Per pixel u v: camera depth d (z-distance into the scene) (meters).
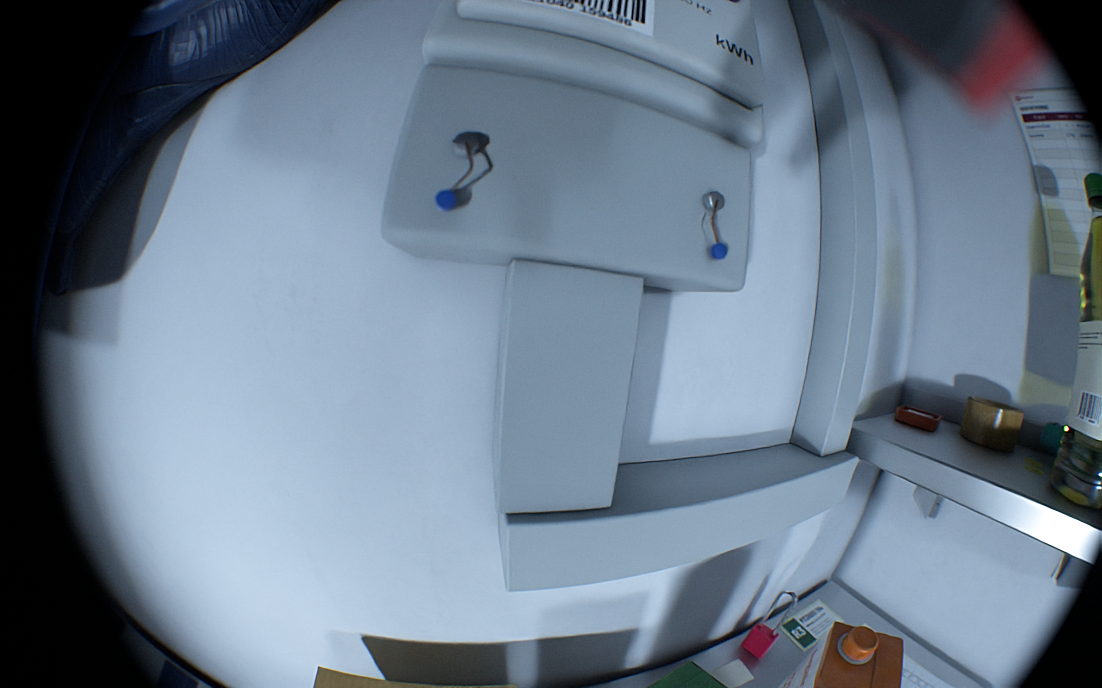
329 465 0.158
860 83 0.261
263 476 0.142
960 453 0.165
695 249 0.139
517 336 0.133
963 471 0.133
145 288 0.087
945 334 0.296
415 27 0.130
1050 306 0.111
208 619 0.105
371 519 0.170
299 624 0.153
